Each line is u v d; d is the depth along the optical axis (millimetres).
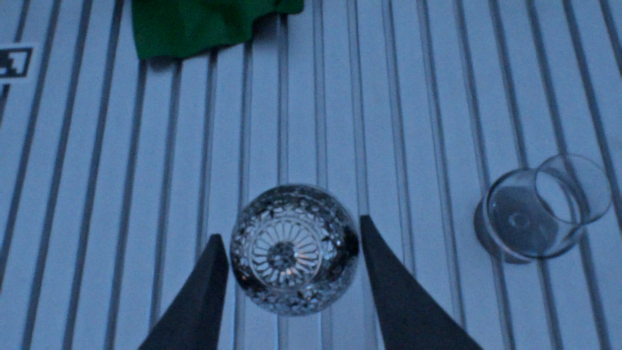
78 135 441
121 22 483
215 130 432
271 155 420
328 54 452
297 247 136
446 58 442
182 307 128
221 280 152
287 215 139
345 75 443
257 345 365
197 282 137
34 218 414
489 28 450
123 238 415
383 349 357
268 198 147
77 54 479
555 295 363
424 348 106
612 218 380
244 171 429
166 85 453
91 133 440
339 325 366
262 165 417
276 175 413
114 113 446
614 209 383
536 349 350
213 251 150
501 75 432
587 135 406
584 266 380
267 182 411
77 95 456
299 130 426
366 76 441
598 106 416
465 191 396
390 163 409
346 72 444
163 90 451
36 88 465
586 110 414
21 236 409
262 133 428
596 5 451
